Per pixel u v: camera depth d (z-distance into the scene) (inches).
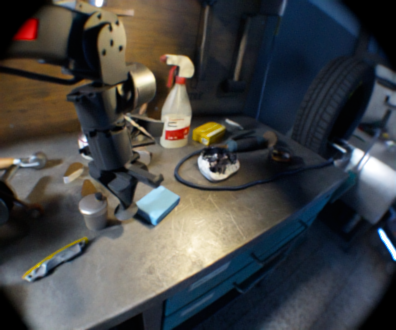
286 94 48.38
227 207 17.87
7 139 20.59
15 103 19.23
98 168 10.92
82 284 10.77
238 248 14.62
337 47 49.60
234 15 27.74
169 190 18.52
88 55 6.87
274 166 25.14
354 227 62.58
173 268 12.59
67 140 22.79
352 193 53.30
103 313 9.78
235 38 30.22
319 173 25.60
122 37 7.60
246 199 19.15
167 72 27.58
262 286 46.87
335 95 30.01
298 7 34.41
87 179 16.95
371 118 79.80
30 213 13.27
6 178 13.54
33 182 16.47
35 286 9.99
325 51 47.47
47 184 16.60
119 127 10.15
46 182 16.77
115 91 9.10
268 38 35.18
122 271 11.88
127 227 14.55
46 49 5.52
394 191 43.63
